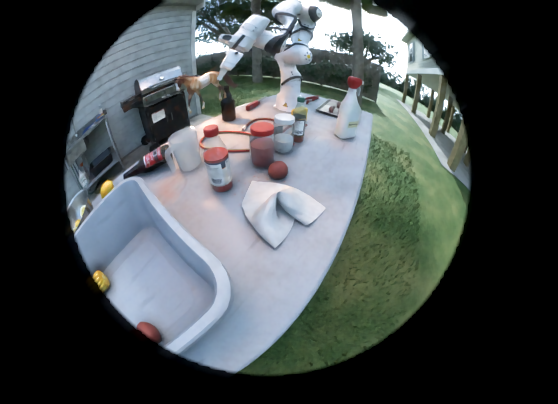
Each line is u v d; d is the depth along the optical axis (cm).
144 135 202.3
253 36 40.4
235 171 47.4
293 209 33.4
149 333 8.5
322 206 37.7
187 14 133.7
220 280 14.0
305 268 26.5
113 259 20.2
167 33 136.9
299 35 58.0
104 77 89.6
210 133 31.4
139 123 191.9
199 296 20.7
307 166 49.4
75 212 20.1
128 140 184.3
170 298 18.8
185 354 8.9
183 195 39.8
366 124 81.1
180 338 7.0
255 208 36.8
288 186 41.8
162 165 49.8
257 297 22.1
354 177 45.7
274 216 32.5
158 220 22.7
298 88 78.6
